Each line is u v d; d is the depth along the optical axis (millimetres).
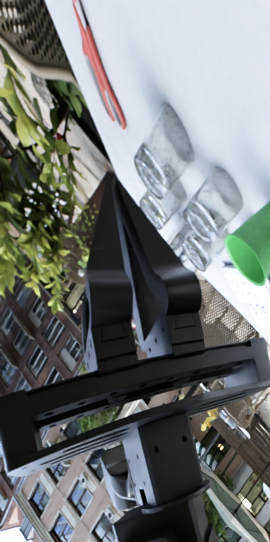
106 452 219
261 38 238
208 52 282
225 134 338
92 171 2994
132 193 738
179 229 613
